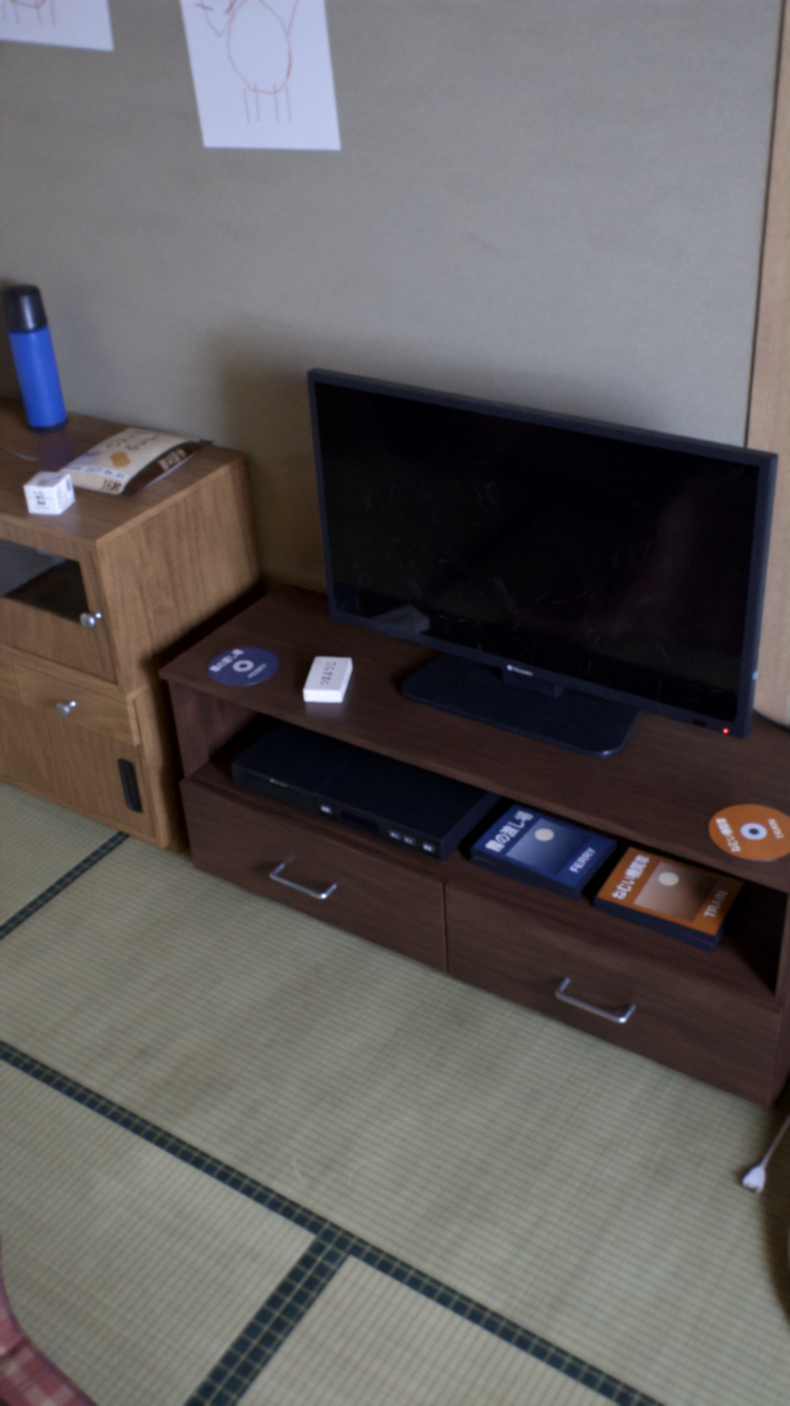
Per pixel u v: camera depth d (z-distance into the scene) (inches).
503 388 84.86
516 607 82.37
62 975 95.33
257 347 94.21
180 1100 85.65
